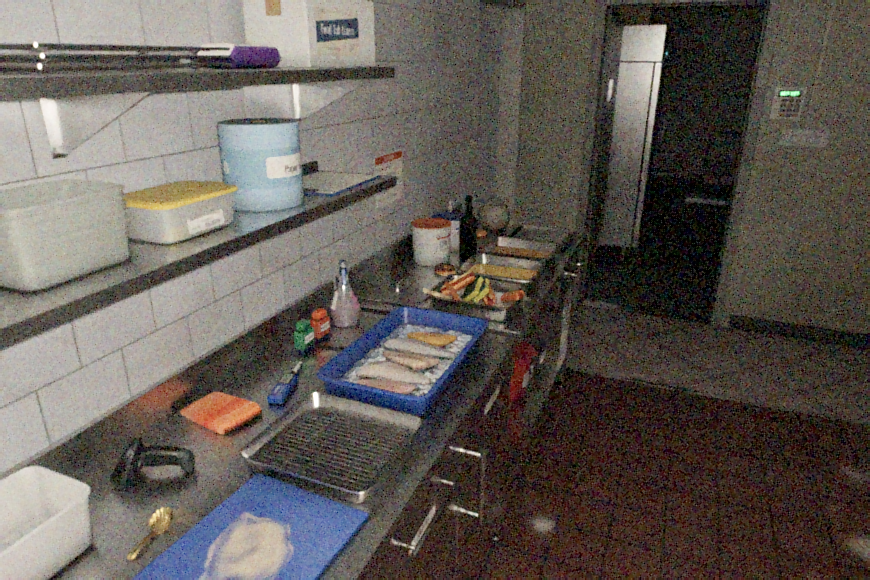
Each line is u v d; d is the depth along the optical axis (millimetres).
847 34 3407
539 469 2736
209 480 1285
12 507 1120
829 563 2230
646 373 3574
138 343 1414
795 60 3540
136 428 1416
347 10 1567
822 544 2317
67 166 1190
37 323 864
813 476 2695
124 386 1394
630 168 5212
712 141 8612
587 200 4276
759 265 3980
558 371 3143
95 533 1141
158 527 1151
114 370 1362
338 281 2199
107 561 1078
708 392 3369
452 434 1449
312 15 1452
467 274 2156
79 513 1063
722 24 8104
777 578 2165
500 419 1943
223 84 1136
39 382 1200
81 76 873
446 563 1596
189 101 1453
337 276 2195
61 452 1242
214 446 1398
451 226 2759
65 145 1150
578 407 3223
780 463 2781
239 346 1722
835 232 3749
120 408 1366
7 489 1109
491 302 2099
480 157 4479
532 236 2998
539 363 3084
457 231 2776
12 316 852
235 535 1118
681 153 8820
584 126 4120
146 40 1317
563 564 2222
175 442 1412
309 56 1468
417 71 2600
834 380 3502
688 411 3190
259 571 1040
